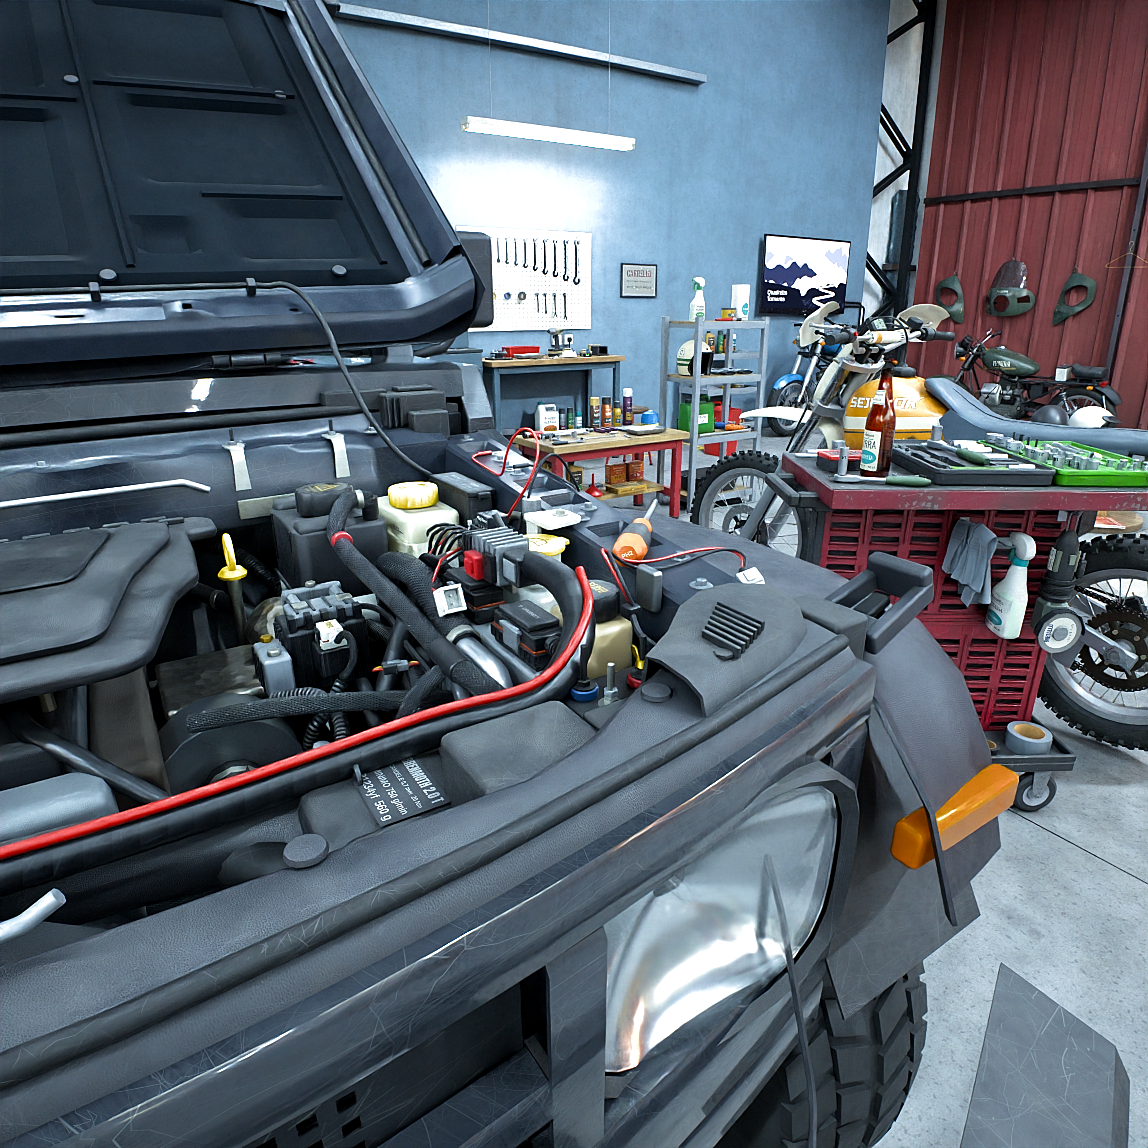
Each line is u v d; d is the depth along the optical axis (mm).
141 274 994
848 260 8234
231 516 1015
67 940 415
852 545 1853
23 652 558
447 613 698
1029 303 7912
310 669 808
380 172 1227
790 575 842
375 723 789
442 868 333
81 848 441
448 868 334
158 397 1018
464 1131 378
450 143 5649
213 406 1058
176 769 729
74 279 953
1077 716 2276
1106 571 2130
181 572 758
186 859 492
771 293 7755
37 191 995
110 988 277
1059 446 1966
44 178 1007
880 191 8338
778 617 583
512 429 6507
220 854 499
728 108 6905
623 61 6098
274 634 857
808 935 590
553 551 757
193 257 1037
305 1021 287
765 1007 565
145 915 619
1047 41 7190
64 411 960
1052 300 7750
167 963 289
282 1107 287
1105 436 2014
